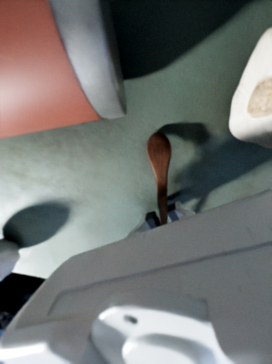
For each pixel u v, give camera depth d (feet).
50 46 0.169
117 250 0.358
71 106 0.232
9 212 0.566
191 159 0.472
